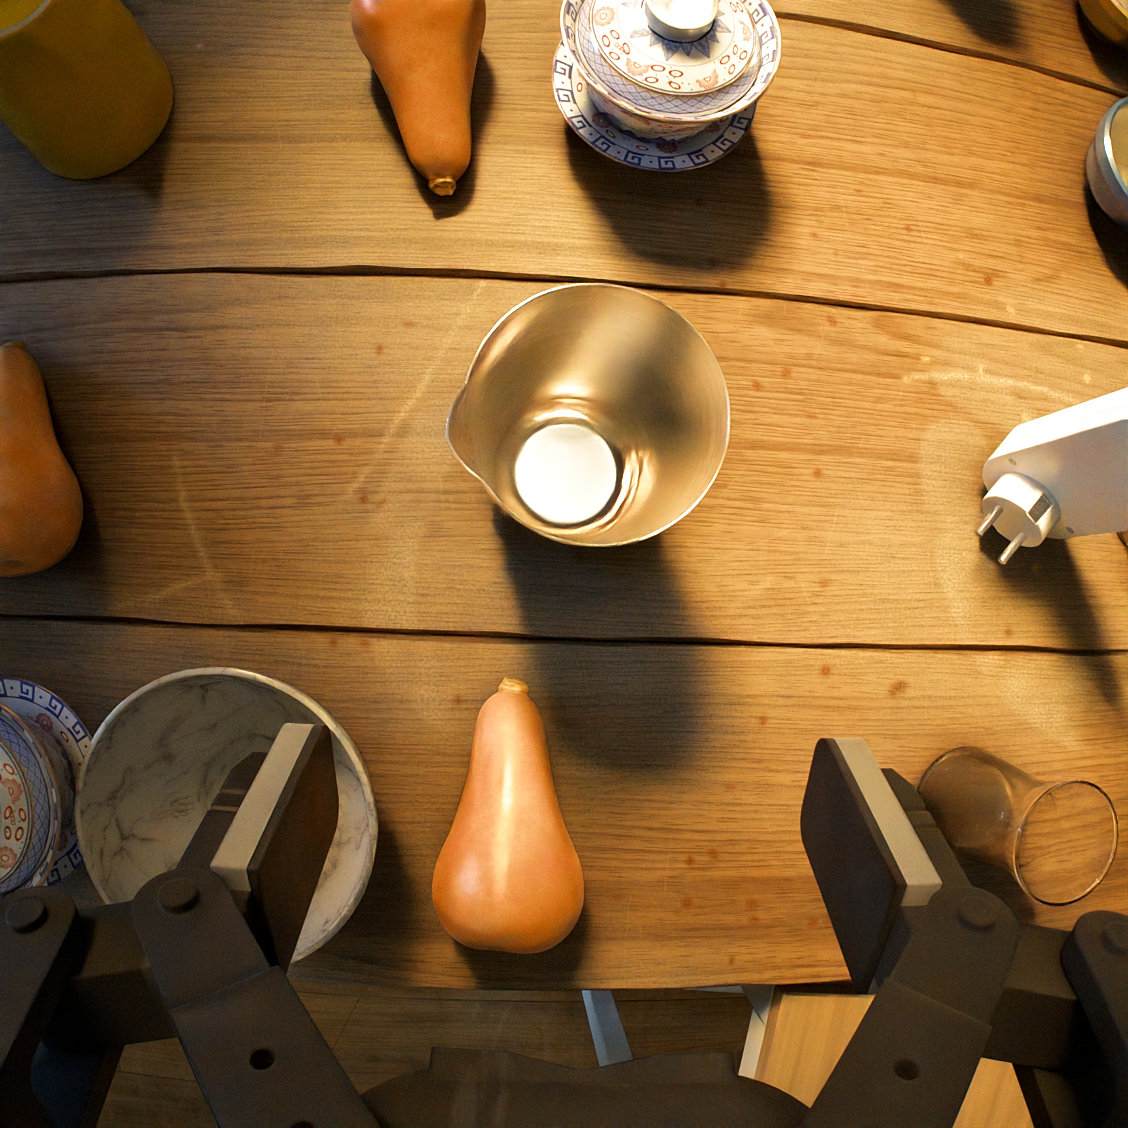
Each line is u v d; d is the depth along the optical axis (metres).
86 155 0.359
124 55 0.327
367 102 0.391
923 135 0.408
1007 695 0.404
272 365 0.386
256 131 0.388
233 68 0.388
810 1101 0.414
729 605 0.396
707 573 0.396
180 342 0.384
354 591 0.386
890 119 0.407
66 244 0.381
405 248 0.391
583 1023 1.183
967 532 0.404
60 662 0.377
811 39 0.406
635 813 0.392
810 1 0.407
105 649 0.379
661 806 0.392
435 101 0.355
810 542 0.399
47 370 0.379
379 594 0.387
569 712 0.391
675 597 0.395
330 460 0.387
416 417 0.389
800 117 0.404
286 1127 0.061
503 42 0.396
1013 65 0.416
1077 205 0.413
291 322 0.387
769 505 0.398
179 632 0.381
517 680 0.380
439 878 0.341
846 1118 0.062
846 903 0.114
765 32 0.335
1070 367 0.410
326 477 0.386
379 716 0.386
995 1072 0.421
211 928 0.088
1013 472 0.371
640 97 0.328
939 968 0.083
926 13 0.411
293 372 0.387
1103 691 0.407
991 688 0.403
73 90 0.317
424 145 0.363
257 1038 0.069
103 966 0.086
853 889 0.111
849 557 0.400
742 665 0.396
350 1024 1.163
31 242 0.380
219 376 0.384
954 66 0.411
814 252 0.403
